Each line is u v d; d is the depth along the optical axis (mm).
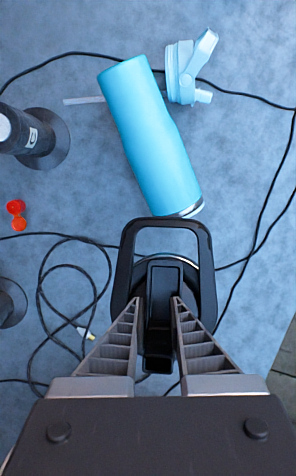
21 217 538
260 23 504
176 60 439
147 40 507
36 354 613
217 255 578
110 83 409
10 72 514
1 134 386
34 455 79
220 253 578
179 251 576
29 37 505
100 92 522
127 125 432
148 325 195
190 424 87
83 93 522
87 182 550
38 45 507
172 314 165
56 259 576
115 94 415
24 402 633
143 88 413
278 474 74
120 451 80
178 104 527
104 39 506
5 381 619
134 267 203
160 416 90
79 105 525
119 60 509
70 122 530
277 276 587
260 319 604
